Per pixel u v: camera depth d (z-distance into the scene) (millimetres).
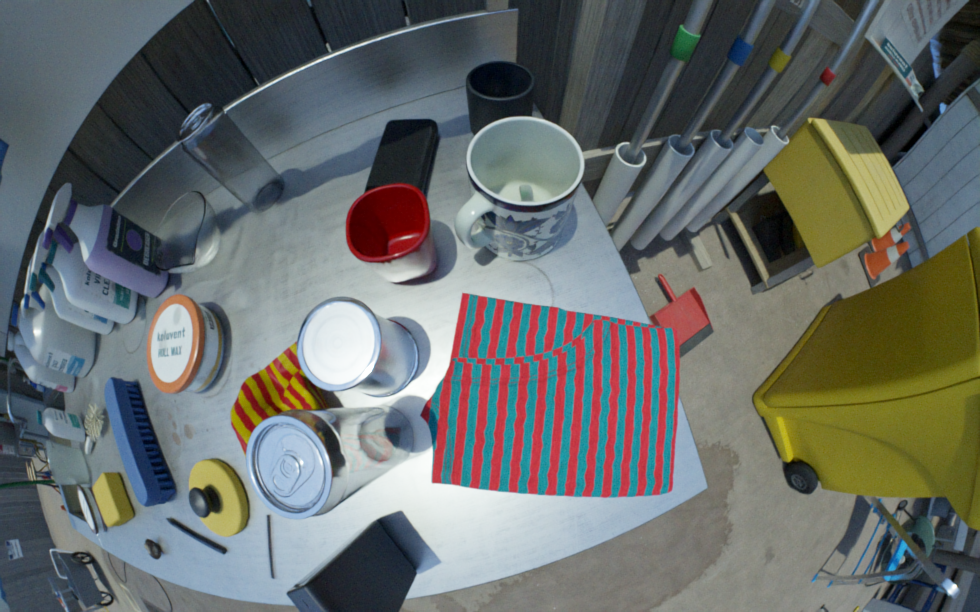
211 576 255
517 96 309
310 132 405
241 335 343
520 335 333
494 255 362
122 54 97
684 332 1235
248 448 149
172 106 330
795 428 959
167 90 294
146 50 182
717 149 610
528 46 550
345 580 181
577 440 303
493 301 340
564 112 555
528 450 302
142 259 306
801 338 1196
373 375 246
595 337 327
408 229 355
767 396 1052
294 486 149
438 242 367
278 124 365
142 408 313
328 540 284
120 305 314
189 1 121
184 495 287
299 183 396
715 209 1002
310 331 240
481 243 318
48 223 96
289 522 288
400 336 297
